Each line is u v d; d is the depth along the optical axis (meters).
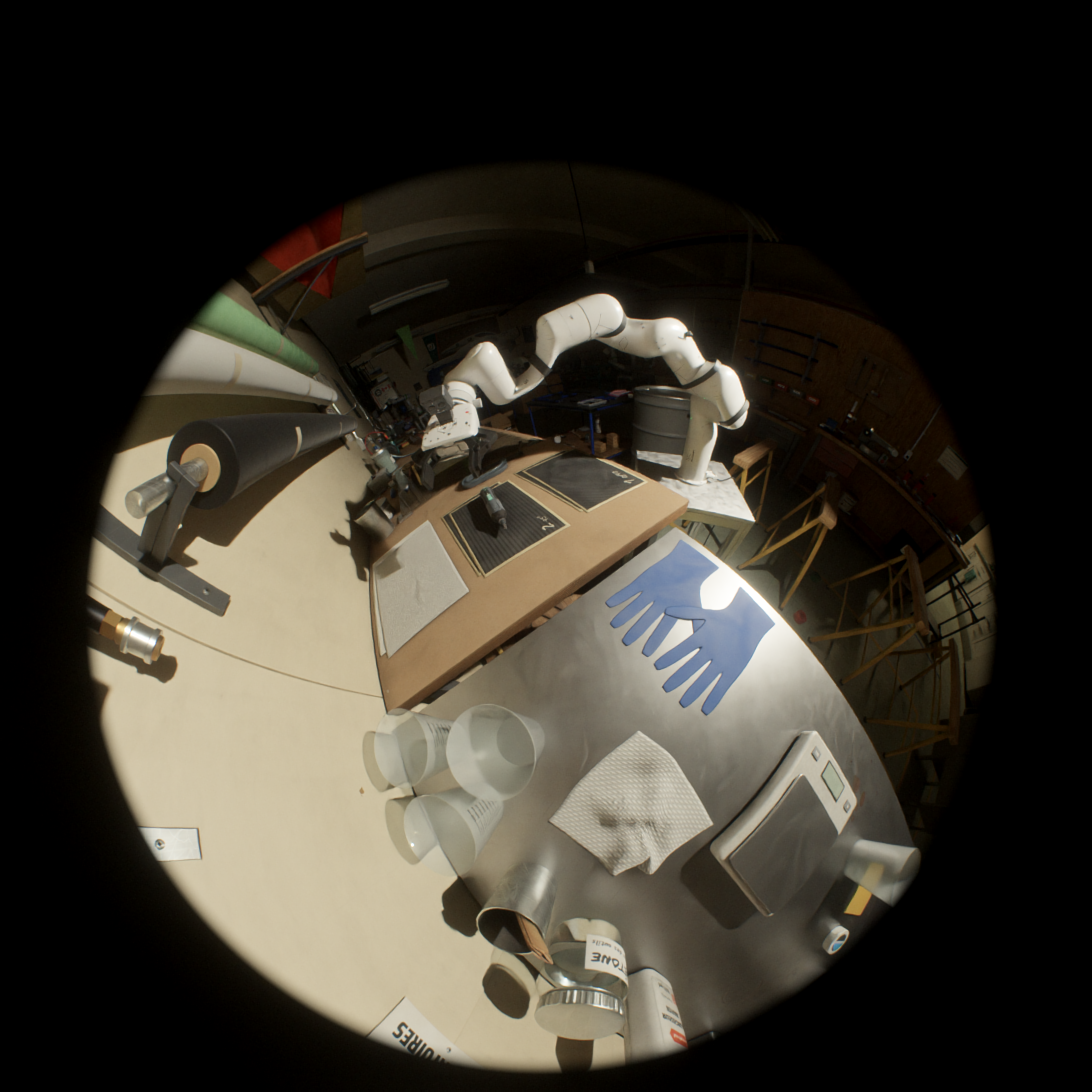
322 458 0.452
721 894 0.084
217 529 0.090
